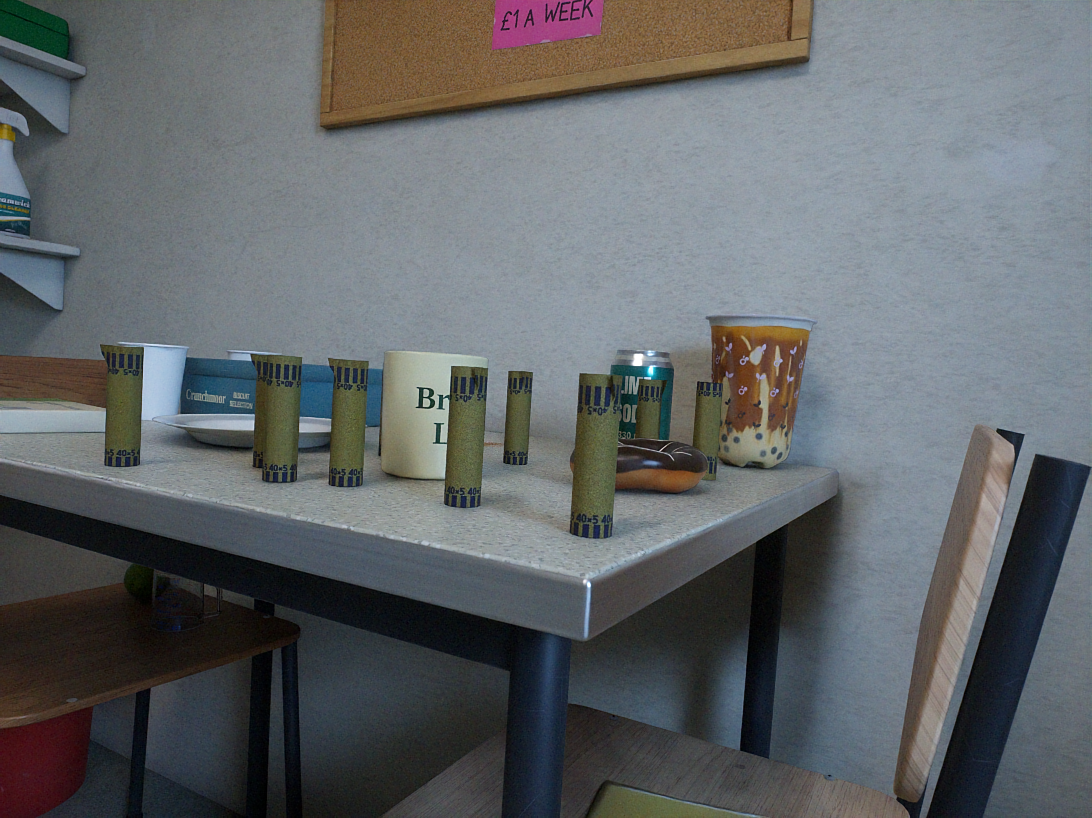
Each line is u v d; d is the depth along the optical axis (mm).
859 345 870
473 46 1104
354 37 1216
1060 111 772
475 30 1102
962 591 358
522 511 475
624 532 429
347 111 1217
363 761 1250
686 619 976
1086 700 769
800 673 907
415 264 1180
